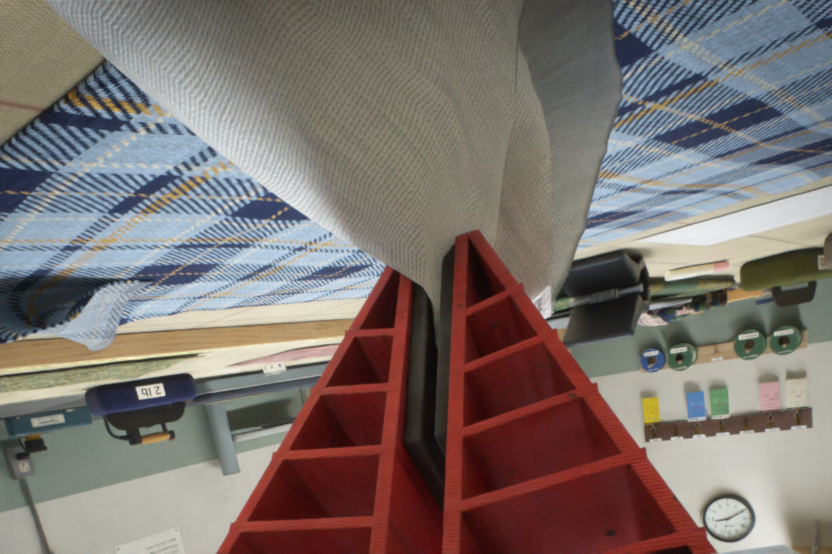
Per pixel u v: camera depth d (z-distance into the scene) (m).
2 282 0.282
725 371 3.684
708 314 3.648
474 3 0.079
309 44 0.067
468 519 0.062
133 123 0.158
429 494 0.078
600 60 0.134
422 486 0.076
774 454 3.666
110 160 0.178
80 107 0.146
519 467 0.071
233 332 0.584
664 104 0.217
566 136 0.116
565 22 0.134
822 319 3.350
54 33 0.121
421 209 0.076
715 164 0.315
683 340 3.763
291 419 3.372
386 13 0.071
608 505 0.063
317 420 0.078
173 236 0.264
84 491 2.687
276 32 0.066
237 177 0.210
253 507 0.071
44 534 2.554
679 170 0.313
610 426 0.061
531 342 0.070
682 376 3.825
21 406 1.428
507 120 0.086
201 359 0.865
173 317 0.474
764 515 3.791
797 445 3.586
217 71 0.066
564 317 0.939
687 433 3.887
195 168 0.196
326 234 0.308
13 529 2.488
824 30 0.182
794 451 3.603
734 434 3.738
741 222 0.525
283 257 0.340
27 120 0.151
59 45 0.125
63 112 0.147
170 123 0.163
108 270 0.299
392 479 0.067
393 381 0.074
